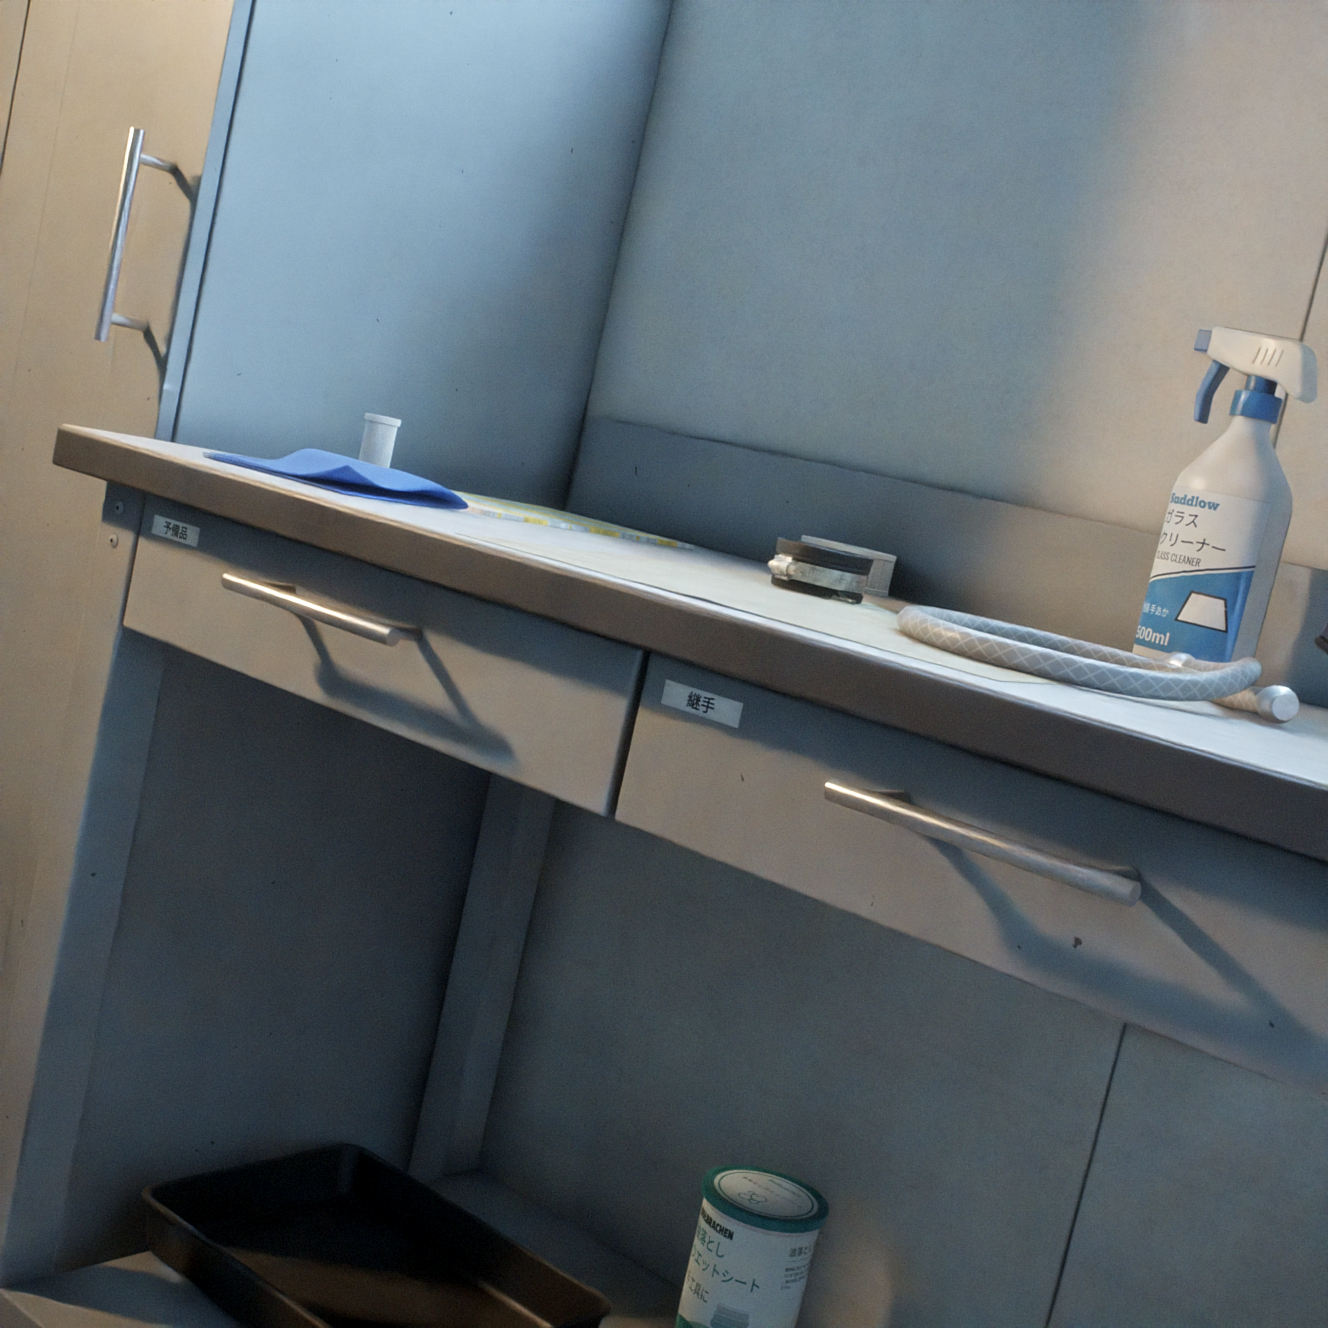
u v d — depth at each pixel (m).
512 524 1.341
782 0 1.687
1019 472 1.513
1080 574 1.452
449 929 1.847
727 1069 1.674
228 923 1.614
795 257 1.665
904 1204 1.551
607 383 1.801
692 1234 1.691
